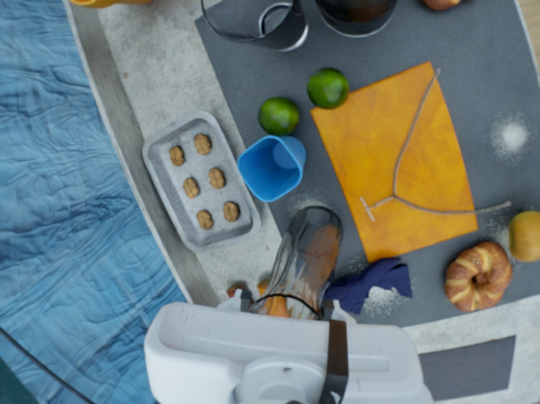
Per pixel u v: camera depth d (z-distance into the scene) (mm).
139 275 727
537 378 402
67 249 585
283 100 341
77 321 531
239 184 440
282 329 204
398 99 335
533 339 385
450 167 338
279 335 197
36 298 483
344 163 385
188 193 494
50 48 627
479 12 264
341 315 237
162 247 482
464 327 425
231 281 548
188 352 161
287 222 442
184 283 500
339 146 379
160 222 490
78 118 684
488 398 453
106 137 773
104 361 562
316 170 402
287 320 215
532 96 272
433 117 327
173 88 455
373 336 199
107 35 460
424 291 406
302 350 183
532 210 314
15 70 524
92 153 692
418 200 367
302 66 361
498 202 329
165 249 483
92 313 570
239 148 454
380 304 437
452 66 299
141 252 770
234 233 486
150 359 159
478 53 282
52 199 556
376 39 320
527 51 257
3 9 513
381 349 185
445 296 397
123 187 761
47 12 630
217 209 501
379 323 449
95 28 440
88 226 651
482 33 272
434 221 368
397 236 392
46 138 590
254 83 388
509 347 404
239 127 417
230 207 477
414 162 353
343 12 235
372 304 442
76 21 401
